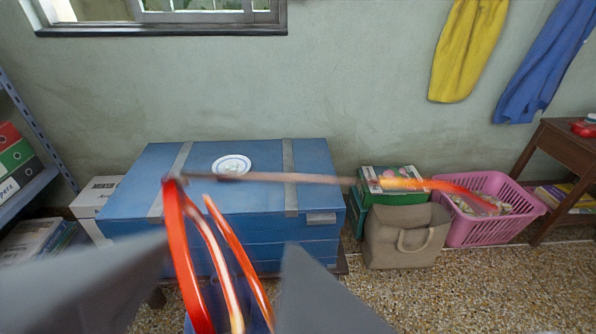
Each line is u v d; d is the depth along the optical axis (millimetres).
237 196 857
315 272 73
